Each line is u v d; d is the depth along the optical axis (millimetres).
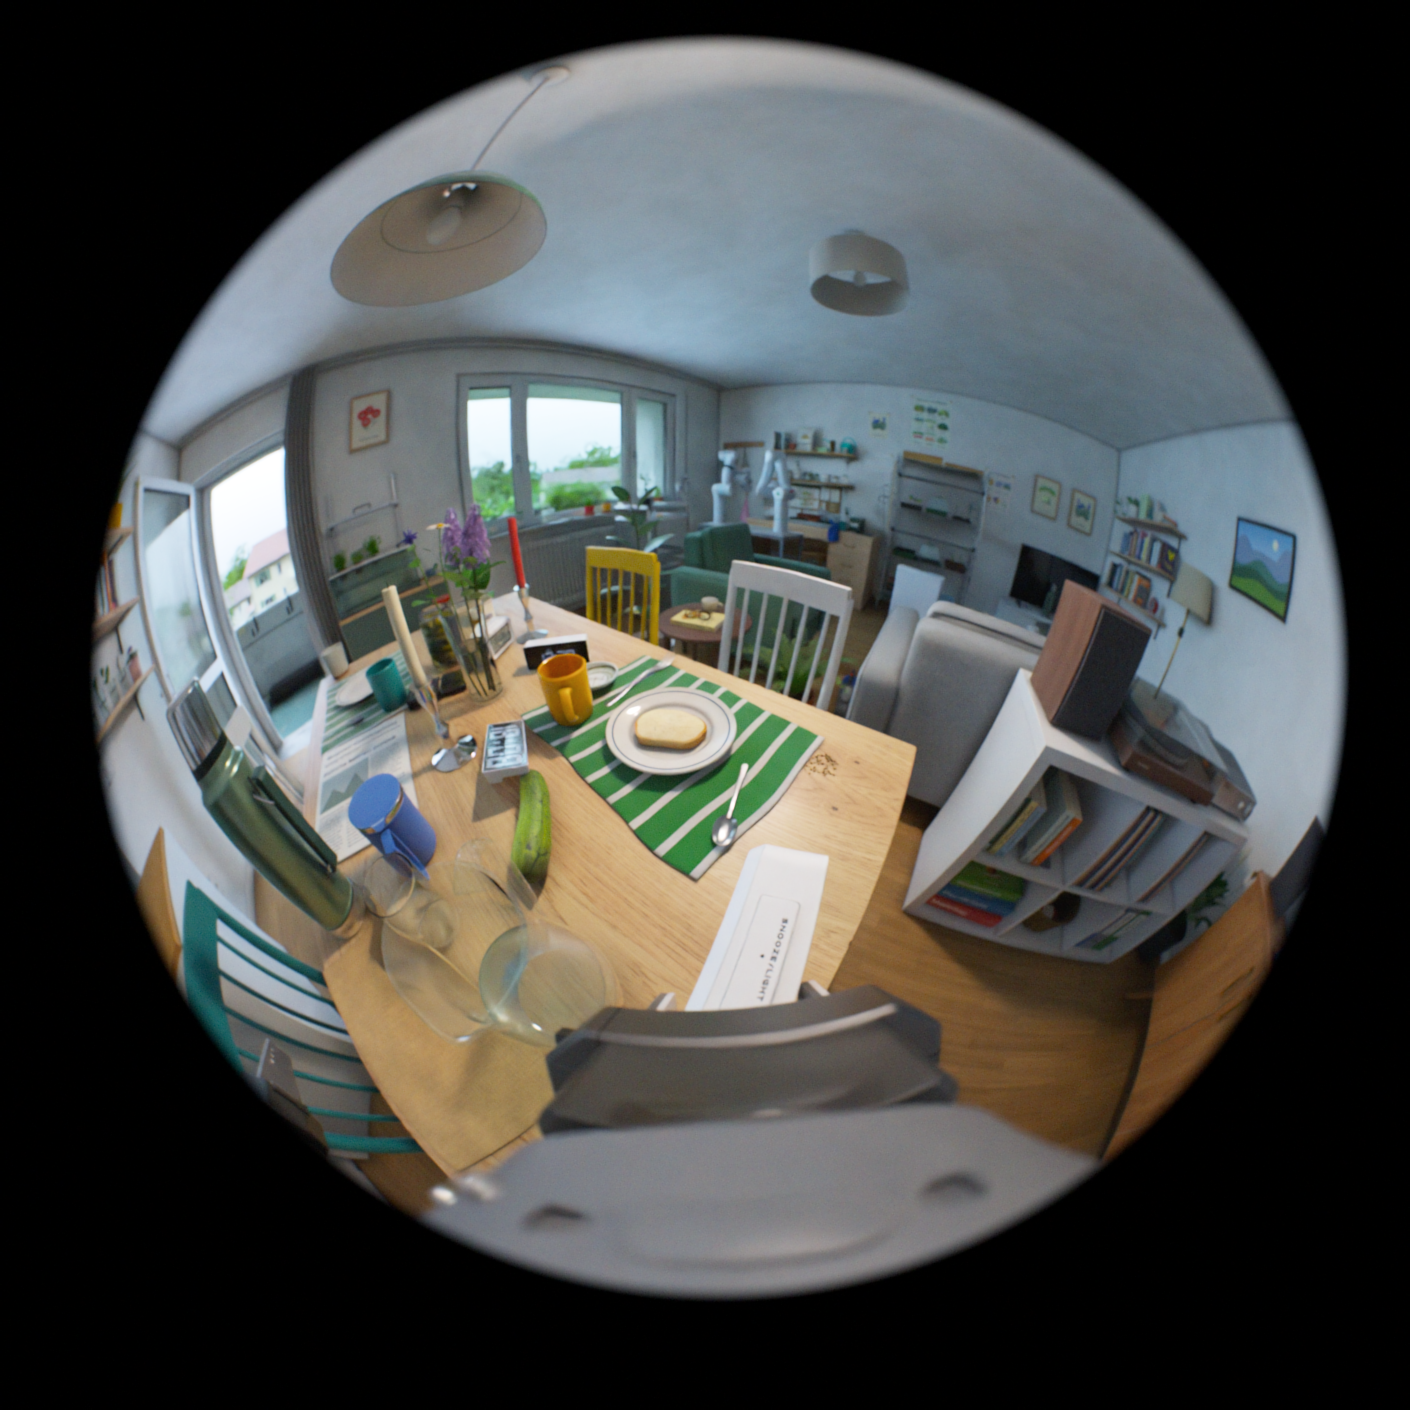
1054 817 487
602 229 509
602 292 1072
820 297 834
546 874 298
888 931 772
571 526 2696
